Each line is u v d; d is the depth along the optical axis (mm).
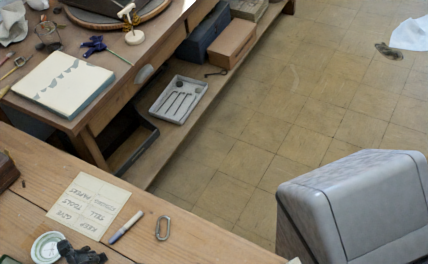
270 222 1947
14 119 1950
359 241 1081
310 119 2313
